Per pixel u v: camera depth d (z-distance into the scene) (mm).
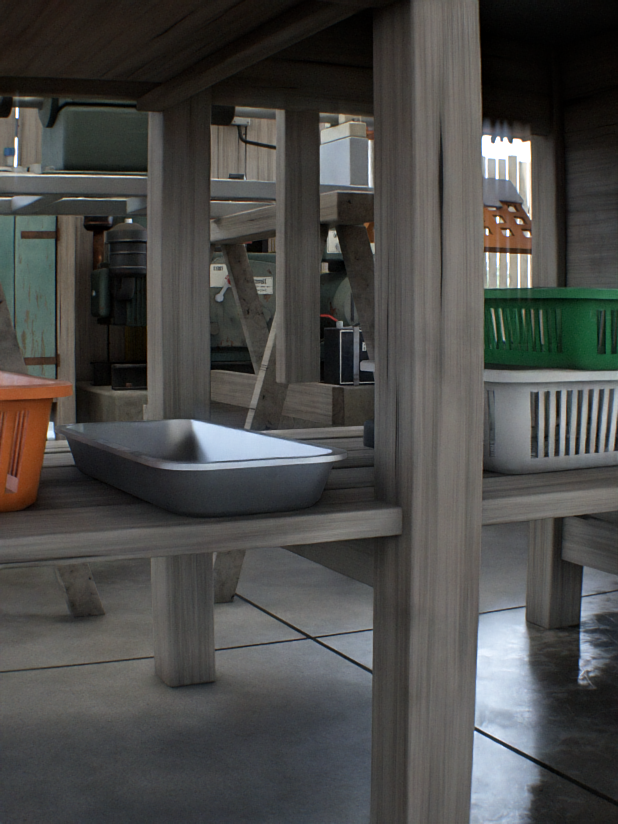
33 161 4032
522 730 1187
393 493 835
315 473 802
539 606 1602
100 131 1793
